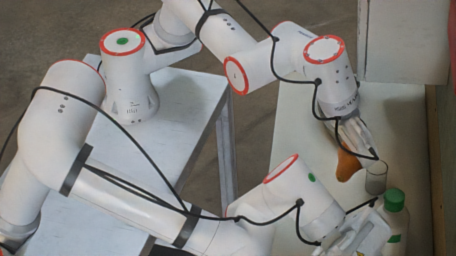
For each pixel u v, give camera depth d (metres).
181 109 2.459
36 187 1.773
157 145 2.358
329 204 1.612
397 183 2.143
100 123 2.433
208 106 2.462
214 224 1.586
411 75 1.862
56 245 2.119
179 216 1.570
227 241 1.582
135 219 1.565
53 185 1.551
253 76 1.749
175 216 1.568
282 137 2.282
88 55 2.660
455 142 1.702
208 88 2.519
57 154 1.537
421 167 2.178
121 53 2.303
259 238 1.606
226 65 1.788
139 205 1.557
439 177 1.954
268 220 1.645
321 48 1.734
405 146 2.235
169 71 2.583
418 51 1.821
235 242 1.585
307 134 2.286
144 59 2.344
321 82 1.735
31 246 2.120
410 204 2.091
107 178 1.512
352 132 1.786
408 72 1.858
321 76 1.729
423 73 1.855
